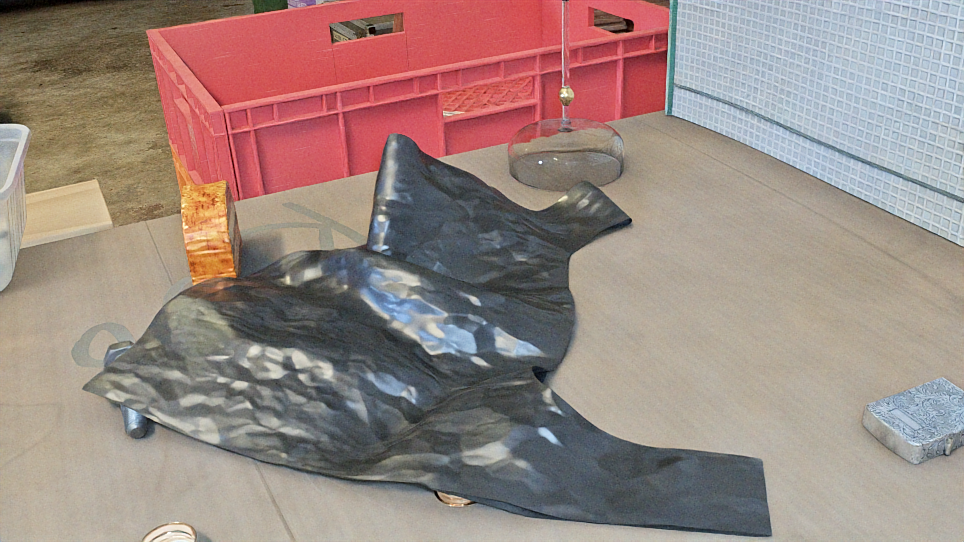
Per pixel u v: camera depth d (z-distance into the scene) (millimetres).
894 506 439
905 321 584
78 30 3968
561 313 592
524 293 617
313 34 1265
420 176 645
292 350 528
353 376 520
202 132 938
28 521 454
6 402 546
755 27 813
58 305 649
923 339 565
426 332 560
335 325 554
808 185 780
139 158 2519
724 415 508
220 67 1225
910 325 580
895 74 687
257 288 591
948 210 673
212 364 529
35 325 625
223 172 891
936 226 685
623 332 588
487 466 455
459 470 454
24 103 3037
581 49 1022
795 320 591
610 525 437
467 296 569
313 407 507
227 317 552
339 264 598
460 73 965
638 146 876
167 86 1143
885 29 687
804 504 444
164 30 1172
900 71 683
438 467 456
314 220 757
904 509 437
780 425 498
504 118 1023
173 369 529
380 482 471
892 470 462
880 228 703
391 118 960
